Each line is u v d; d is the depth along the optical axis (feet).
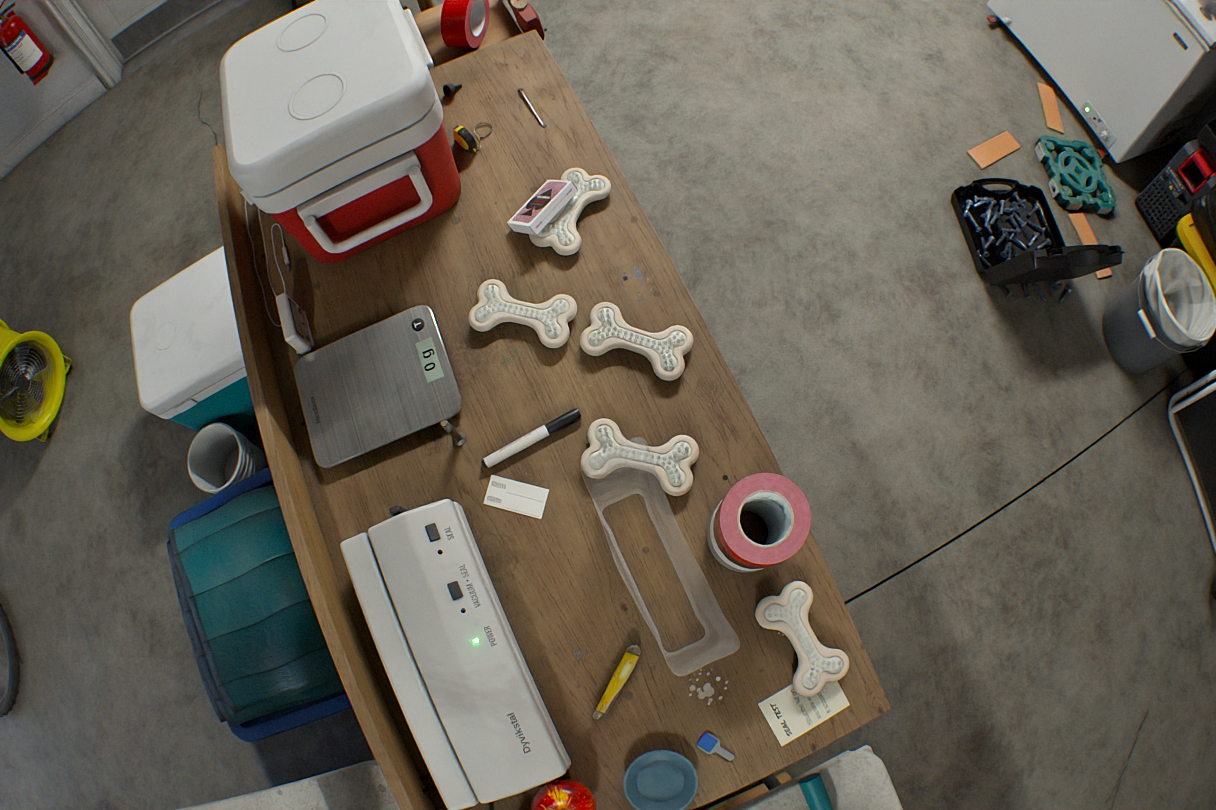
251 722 4.414
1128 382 5.930
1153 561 5.402
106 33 7.179
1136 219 6.473
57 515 5.986
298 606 4.405
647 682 2.682
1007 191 6.575
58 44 6.431
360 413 2.972
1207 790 4.542
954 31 7.284
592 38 7.279
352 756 5.307
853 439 5.912
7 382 5.523
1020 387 5.971
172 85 7.637
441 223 3.280
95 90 7.647
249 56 2.559
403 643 2.534
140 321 5.090
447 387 2.987
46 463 6.163
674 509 2.869
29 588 5.753
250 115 2.444
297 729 5.375
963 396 5.973
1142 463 5.688
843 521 5.725
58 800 5.026
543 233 3.149
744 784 2.543
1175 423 5.698
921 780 5.049
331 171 2.580
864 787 2.959
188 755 5.279
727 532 2.369
